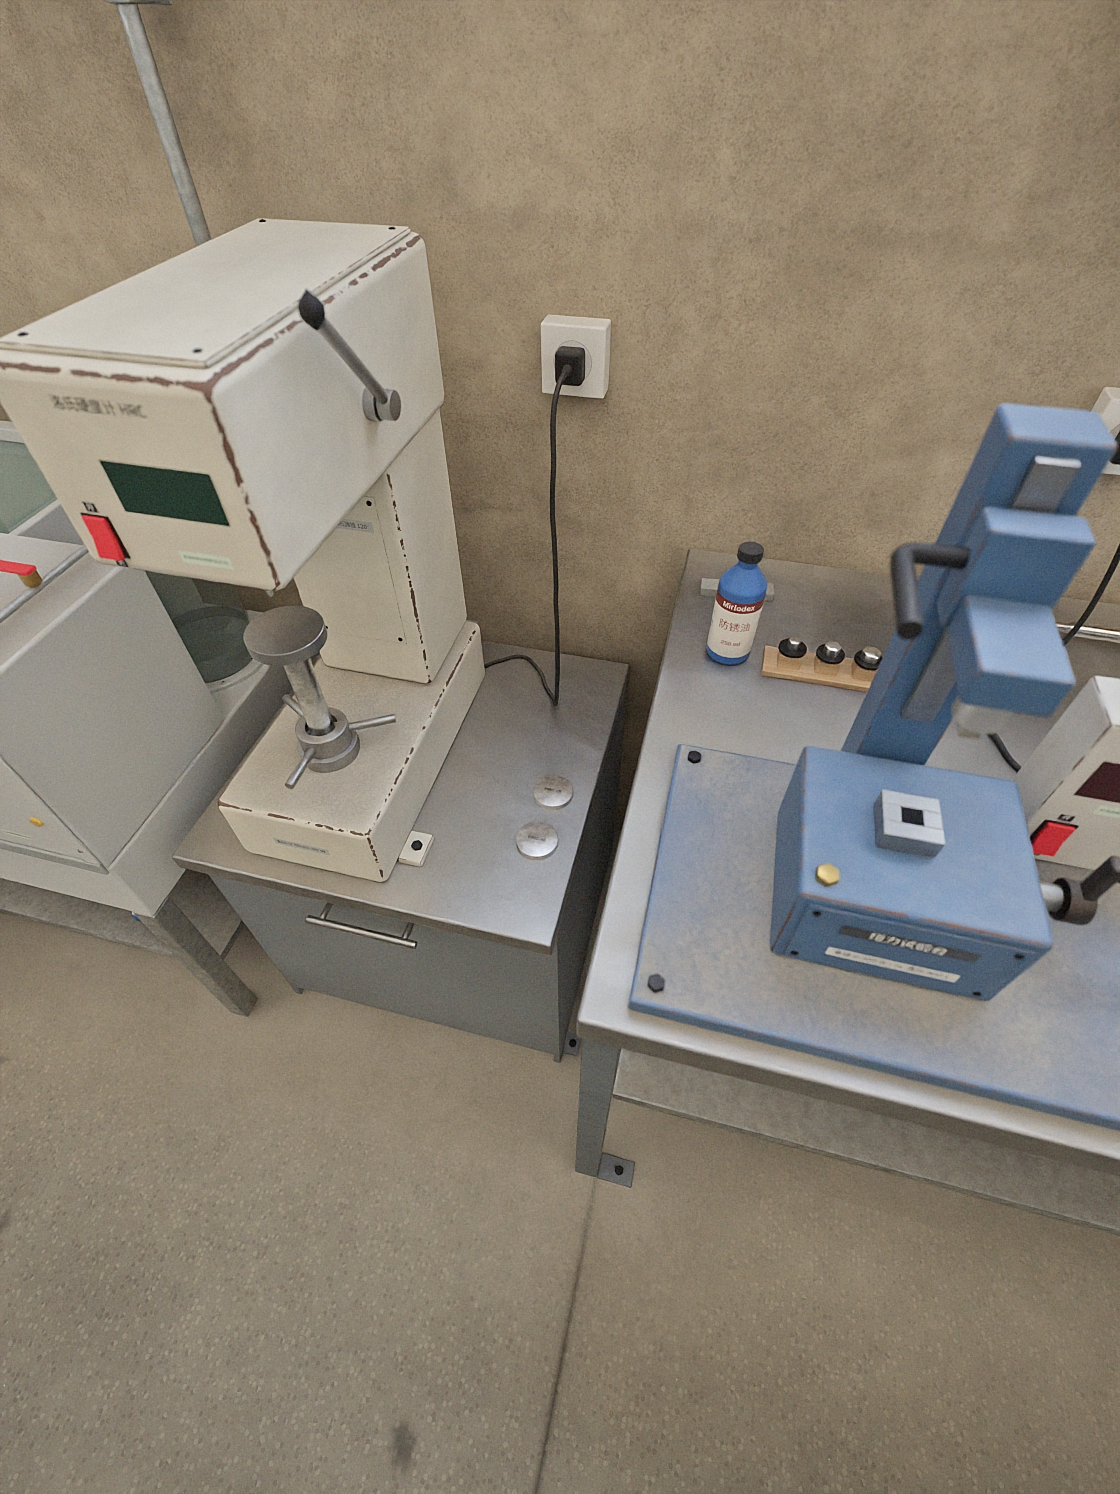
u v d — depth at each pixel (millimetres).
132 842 1003
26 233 972
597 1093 828
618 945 630
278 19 737
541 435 1001
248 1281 1114
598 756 1097
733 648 853
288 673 824
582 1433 996
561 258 833
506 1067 1325
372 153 803
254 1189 1197
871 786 589
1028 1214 1163
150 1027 1381
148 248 945
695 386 901
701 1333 1067
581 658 1249
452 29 709
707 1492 956
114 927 1371
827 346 832
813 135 700
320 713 878
